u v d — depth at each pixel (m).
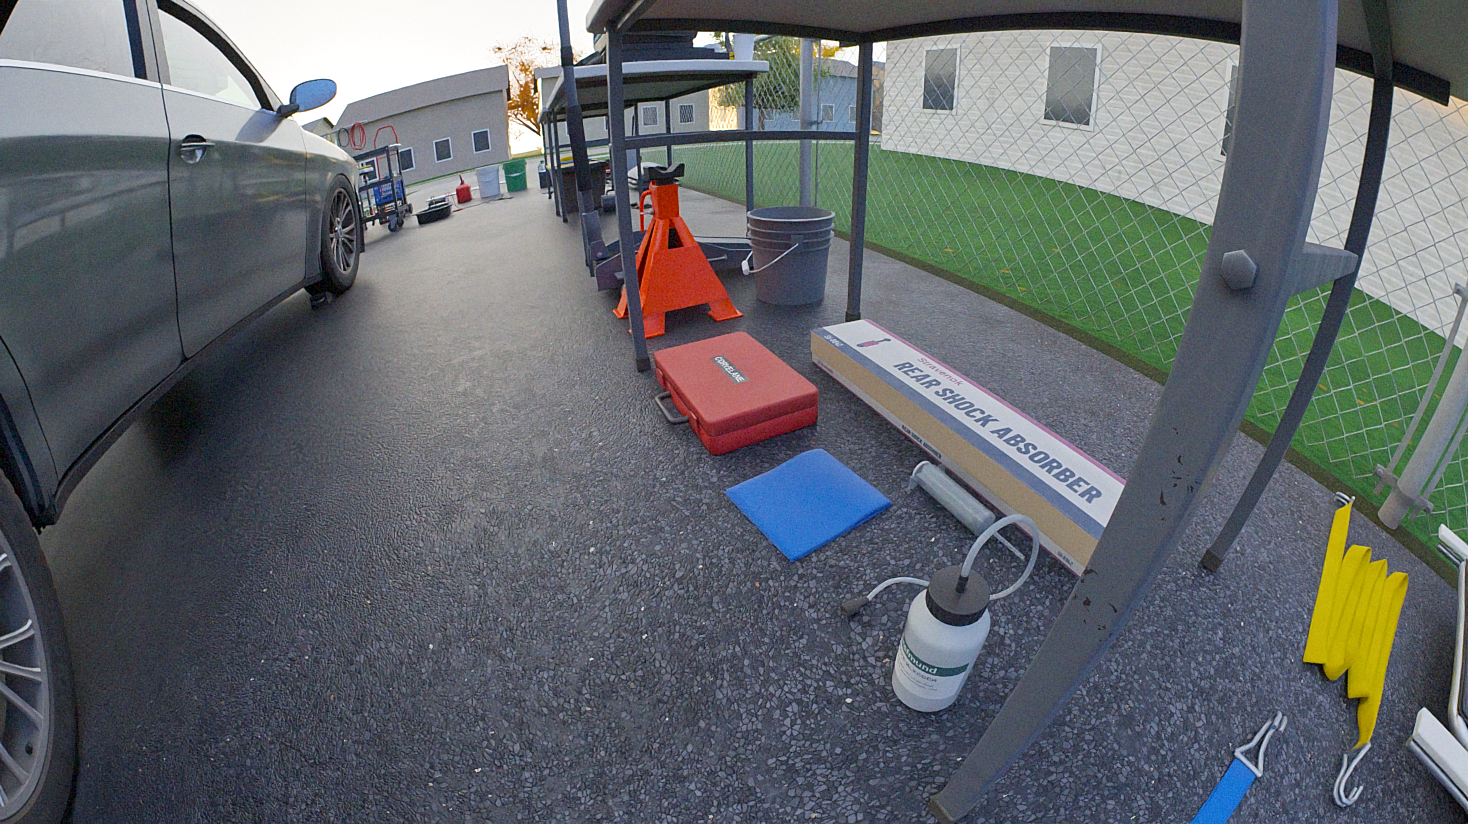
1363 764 0.289
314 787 0.272
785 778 0.393
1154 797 0.345
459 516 0.645
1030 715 0.229
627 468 0.761
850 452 0.812
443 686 0.421
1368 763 0.287
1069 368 1.106
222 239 0.729
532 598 0.541
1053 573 0.601
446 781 0.335
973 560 0.623
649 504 0.695
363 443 0.782
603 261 1.391
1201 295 0.117
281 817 0.224
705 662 0.494
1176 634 0.505
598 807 0.350
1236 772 0.340
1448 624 0.394
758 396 0.822
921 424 0.801
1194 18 0.368
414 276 1.883
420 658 0.443
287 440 0.774
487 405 0.909
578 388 0.968
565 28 1.000
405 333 1.268
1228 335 0.113
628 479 0.739
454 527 0.625
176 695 0.253
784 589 0.582
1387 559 0.548
